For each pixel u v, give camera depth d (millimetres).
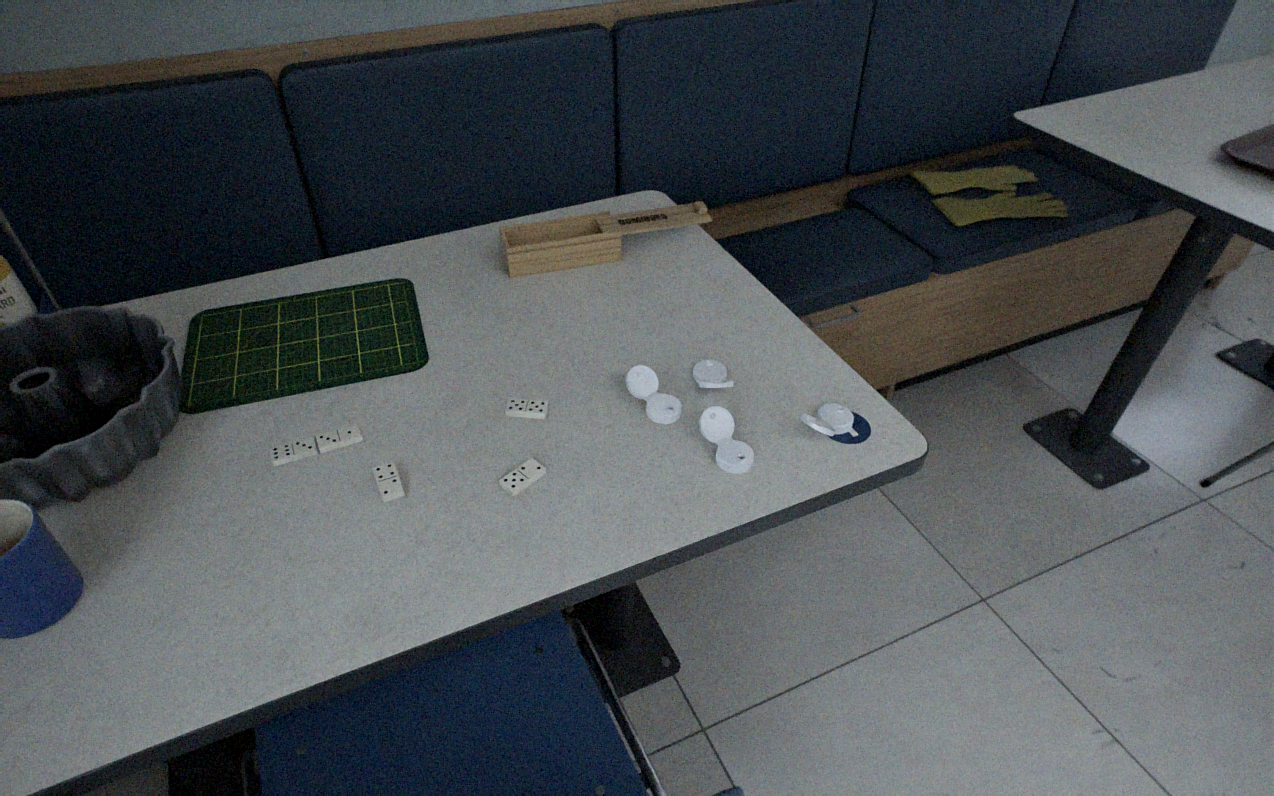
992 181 1951
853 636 1506
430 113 1436
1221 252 1496
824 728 1369
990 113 2023
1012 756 1332
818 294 1603
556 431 871
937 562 1637
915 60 1829
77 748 605
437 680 958
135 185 1303
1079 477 1820
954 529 1704
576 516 779
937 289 1786
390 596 708
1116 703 1405
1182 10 2105
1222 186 1317
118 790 1294
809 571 1621
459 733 911
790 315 1039
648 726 1372
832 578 1608
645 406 902
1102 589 1587
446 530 765
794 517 803
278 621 688
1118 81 2157
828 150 1869
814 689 1424
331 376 939
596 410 897
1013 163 2053
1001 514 1736
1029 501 1764
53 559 669
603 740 905
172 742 610
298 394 920
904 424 879
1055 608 1553
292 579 722
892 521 1721
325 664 656
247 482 814
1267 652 1485
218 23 1262
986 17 1845
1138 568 1626
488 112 1480
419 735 908
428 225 1556
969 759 1328
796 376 943
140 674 650
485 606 700
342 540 756
